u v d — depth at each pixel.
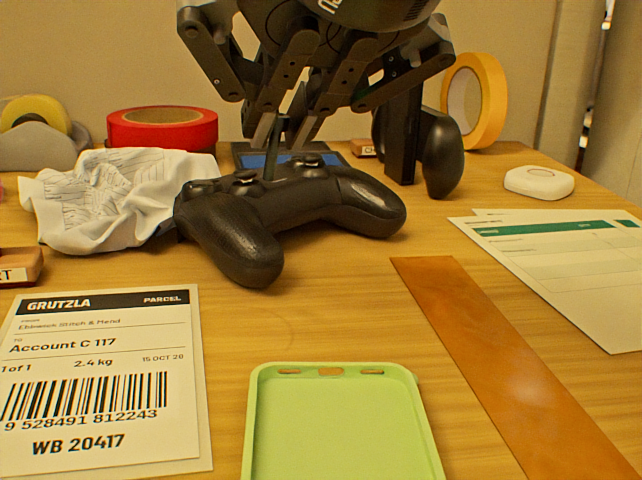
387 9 0.209
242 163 0.602
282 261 0.373
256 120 0.318
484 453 0.258
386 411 0.273
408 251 0.452
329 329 0.347
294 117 0.331
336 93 0.287
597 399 0.295
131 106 0.721
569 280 0.414
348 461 0.243
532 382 0.306
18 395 0.279
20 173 0.592
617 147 0.763
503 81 0.673
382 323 0.355
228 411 0.278
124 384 0.291
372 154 0.681
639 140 0.722
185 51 0.706
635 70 0.722
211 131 0.609
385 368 0.293
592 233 0.496
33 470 0.237
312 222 0.499
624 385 0.306
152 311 0.355
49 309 0.352
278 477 0.234
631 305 0.383
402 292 0.392
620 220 0.529
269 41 0.257
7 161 0.588
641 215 0.545
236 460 0.250
